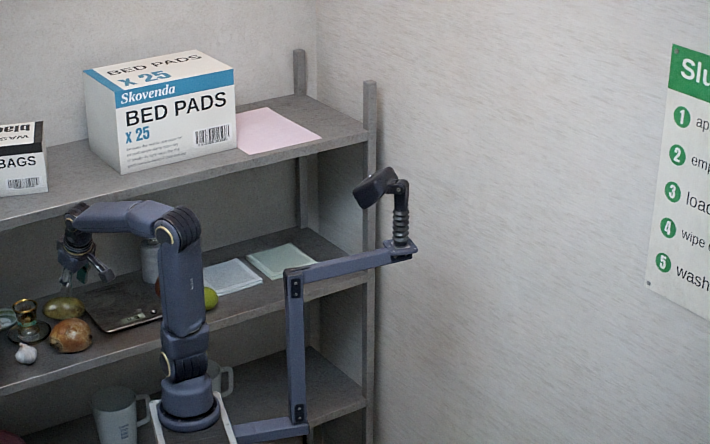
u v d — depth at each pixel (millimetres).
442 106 2544
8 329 2585
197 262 2049
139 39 2638
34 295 2725
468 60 2421
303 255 2941
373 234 2832
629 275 2161
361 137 2692
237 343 3169
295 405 2241
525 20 2231
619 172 2115
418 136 2655
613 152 2115
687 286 2030
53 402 2872
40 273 2713
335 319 3238
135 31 2624
